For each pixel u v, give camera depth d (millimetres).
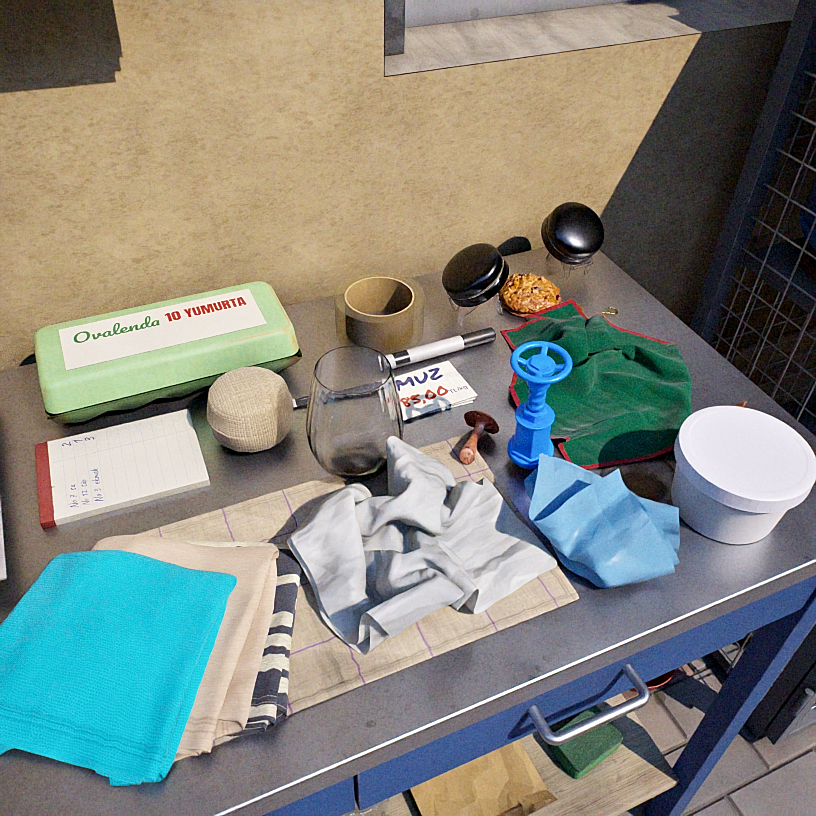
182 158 805
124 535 666
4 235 781
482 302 889
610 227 1123
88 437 767
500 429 800
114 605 607
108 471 735
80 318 873
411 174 930
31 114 721
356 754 552
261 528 697
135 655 579
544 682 604
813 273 1090
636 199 1109
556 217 960
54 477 728
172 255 870
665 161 1085
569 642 621
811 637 1188
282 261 934
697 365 884
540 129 965
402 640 617
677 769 1150
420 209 967
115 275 857
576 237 956
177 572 623
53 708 552
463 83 881
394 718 572
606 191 1075
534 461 739
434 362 877
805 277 1097
